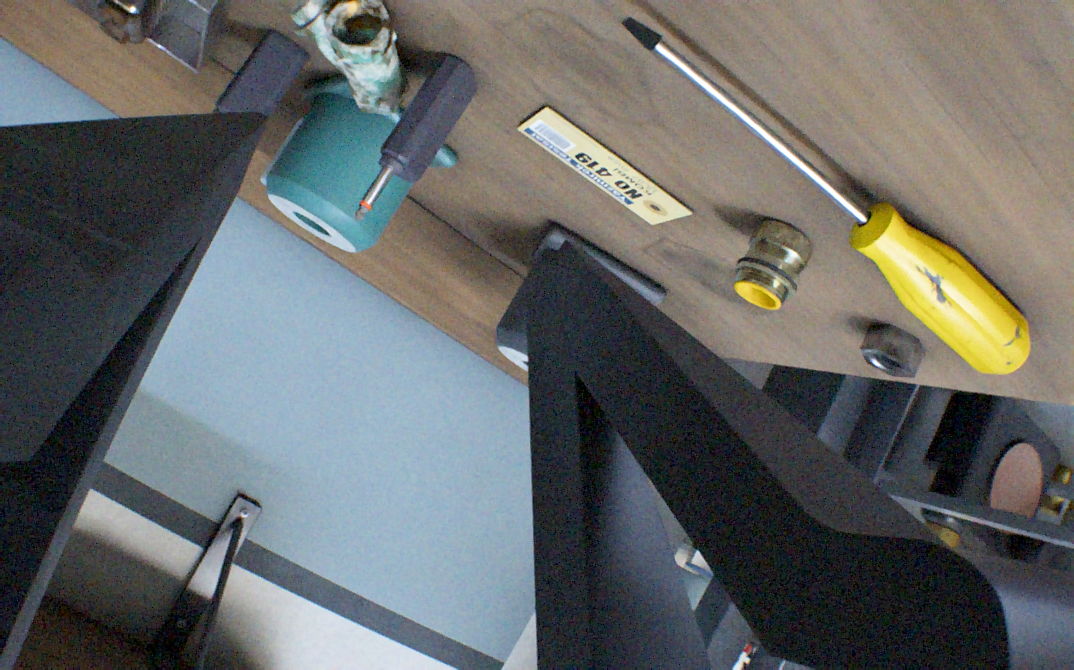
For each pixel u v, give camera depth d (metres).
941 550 0.051
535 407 0.102
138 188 0.058
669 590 0.088
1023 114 0.255
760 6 0.282
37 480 0.063
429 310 0.767
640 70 0.364
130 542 0.684
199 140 0.075
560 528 0.090
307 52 0.553
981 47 0.240
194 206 0.068
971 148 0.286
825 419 0.755
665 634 0.085
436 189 0.691
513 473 0.832
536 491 0.097
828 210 0.386
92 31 0.632
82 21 0.628
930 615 0.051
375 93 0.468
